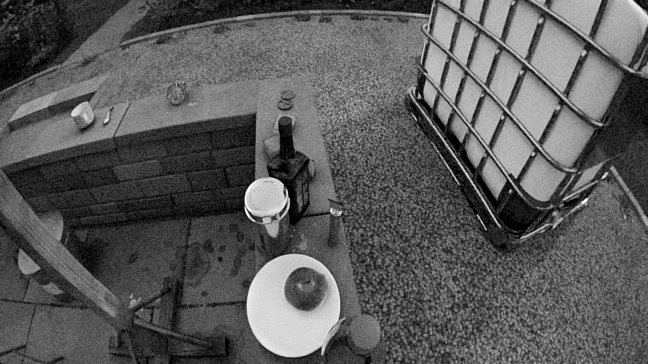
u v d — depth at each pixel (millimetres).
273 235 632
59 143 976
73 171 1082
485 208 1243
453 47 1320
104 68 2477
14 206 348
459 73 1314
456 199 1412
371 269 1171
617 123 661
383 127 1769
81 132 1018
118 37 3069
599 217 1320
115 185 1205
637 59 469
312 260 654
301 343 551
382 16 3199
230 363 1001
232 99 1126
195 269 1250
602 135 671
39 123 2075
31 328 927
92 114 1043
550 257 1169
